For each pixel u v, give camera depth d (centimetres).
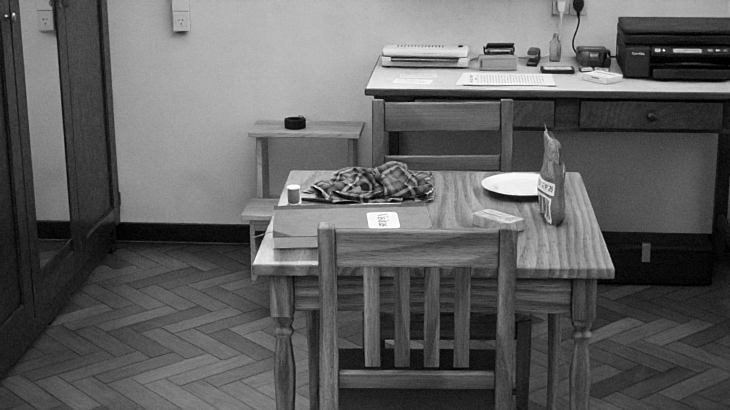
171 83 504.0
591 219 298.3
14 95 393.1
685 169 496.4
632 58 444.6
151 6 496.3
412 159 354.4
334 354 258.9
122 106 508.2
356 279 275.5
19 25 396.2
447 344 422.7
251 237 475.5
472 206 308.5
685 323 438.1
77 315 448.7
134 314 449.3
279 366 280.7
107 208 495.5
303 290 276.7
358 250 250.2
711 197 498.6
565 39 486.7
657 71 440.5
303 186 325.4
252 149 508.6
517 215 301.6
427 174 329.8
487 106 351.9
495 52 478.6
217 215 517.2
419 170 355.0
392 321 323.4
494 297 275.0
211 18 495.7
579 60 467.6
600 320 441.1
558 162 288.8
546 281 273.5
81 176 459.9
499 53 476.7
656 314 446.0
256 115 504.7
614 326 436.1
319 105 501.5
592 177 500.3
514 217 291.5
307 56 496.6
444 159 354.3
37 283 416.4
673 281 470.7
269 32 495.3
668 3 479.9
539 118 434.2
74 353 417.8
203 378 399.2
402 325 256.8
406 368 291.9
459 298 254.0
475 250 249.4
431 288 253.4
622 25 457.2
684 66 454.9
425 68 466.8
